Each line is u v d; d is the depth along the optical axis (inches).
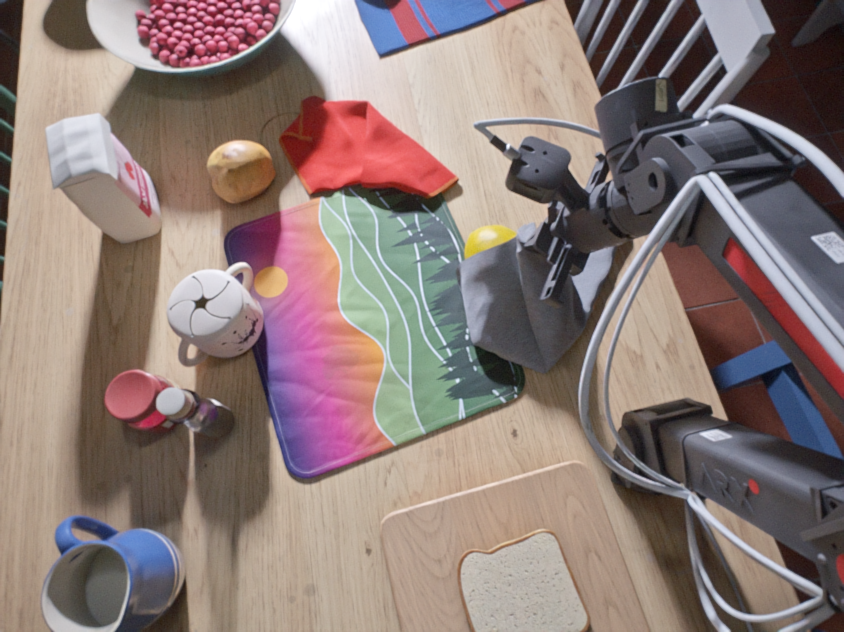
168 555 21.67
